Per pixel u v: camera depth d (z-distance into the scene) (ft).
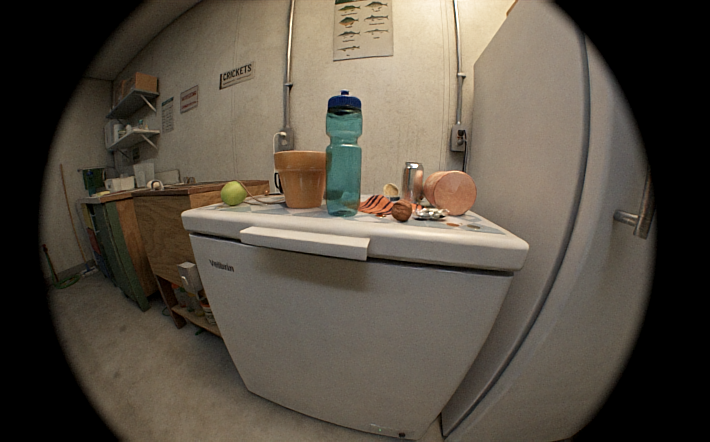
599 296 0.621
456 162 2.563
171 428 1.395
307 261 1.143
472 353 1.052
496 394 1.043
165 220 2.017
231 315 1.576
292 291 1.255
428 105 2.417
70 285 3.212
